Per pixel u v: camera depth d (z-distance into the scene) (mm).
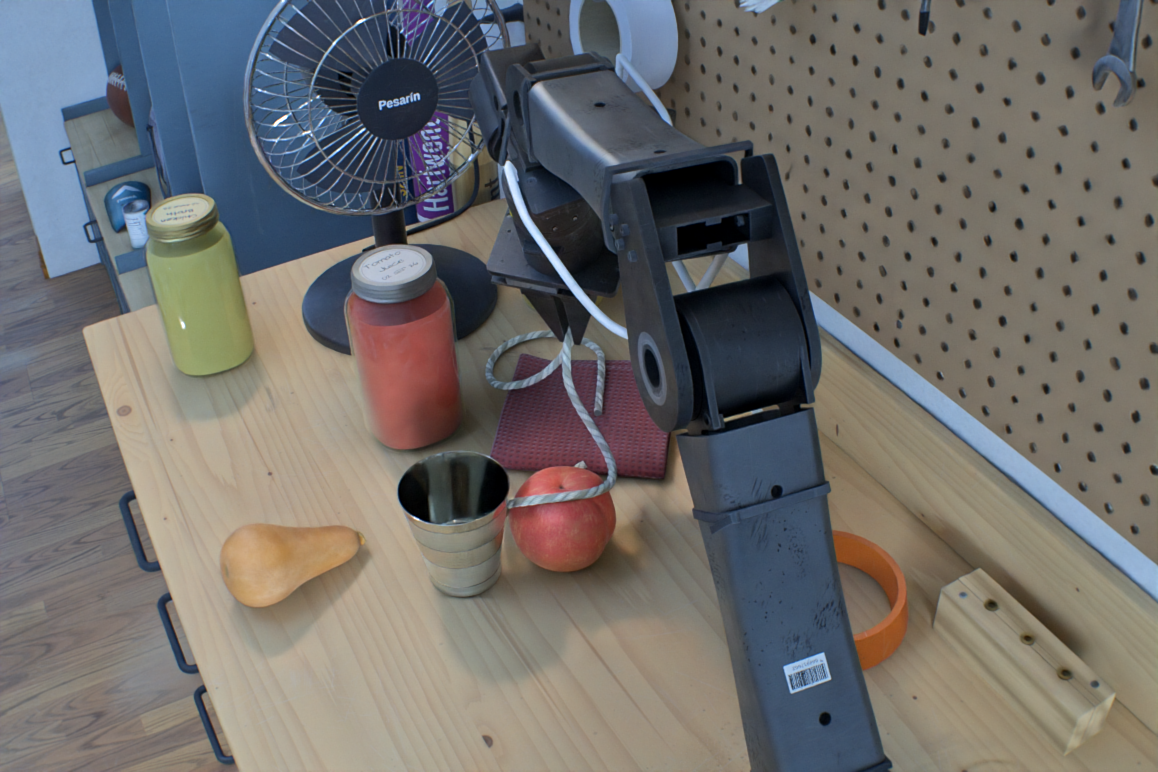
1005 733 809
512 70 763
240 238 1859
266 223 1868
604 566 969
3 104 2833
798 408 607
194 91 1697
